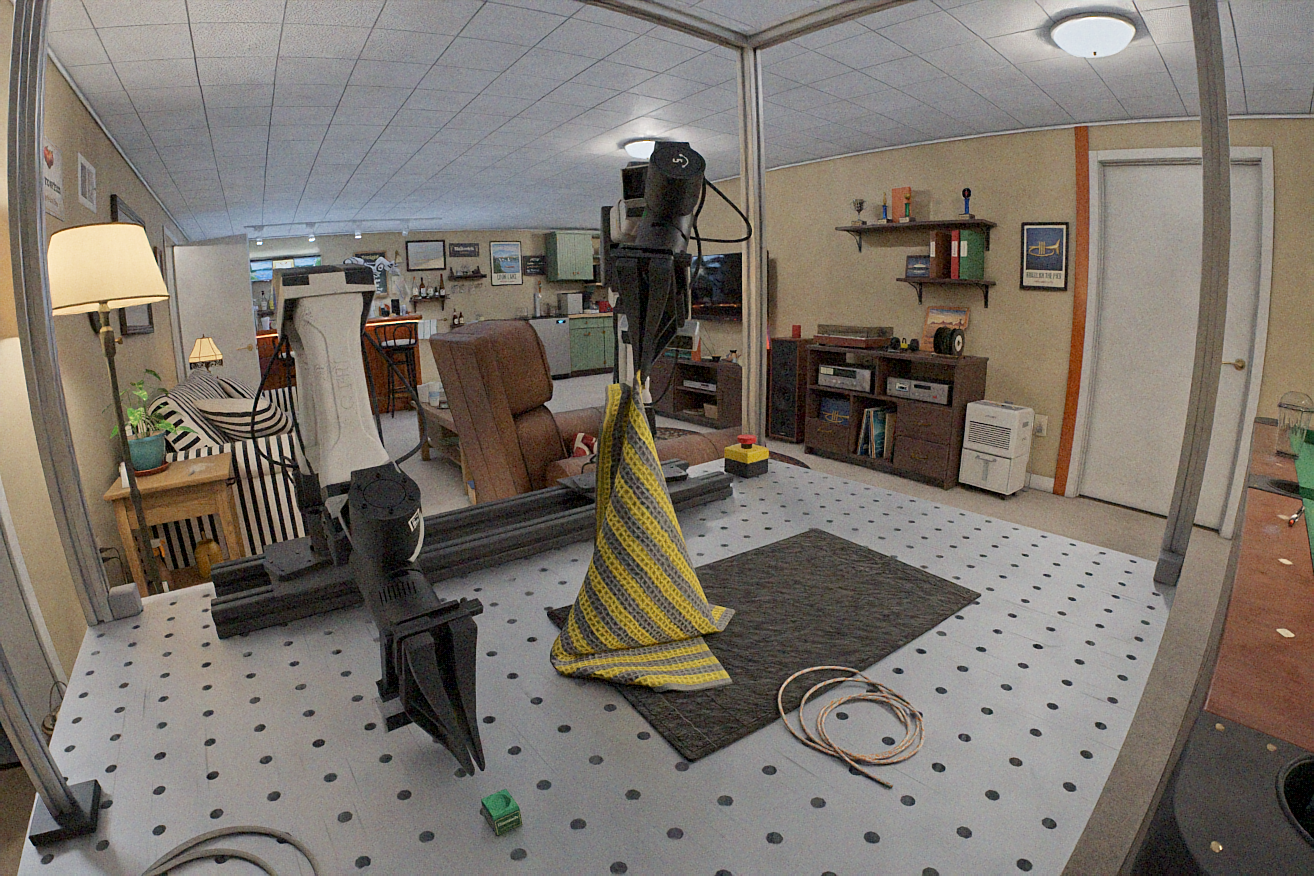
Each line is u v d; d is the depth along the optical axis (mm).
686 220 621
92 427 1880
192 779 409
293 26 1665
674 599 602
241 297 4781
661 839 387
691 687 556
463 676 426
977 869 324
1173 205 2329
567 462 1792
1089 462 3018
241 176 3541
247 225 5450
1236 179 2009
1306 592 452
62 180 1571
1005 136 2976
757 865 358
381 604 449
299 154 3290
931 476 3390
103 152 2114
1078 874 893
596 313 8595
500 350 1725
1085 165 2615
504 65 2330
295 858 350
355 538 444
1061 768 398
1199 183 2179
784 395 4533
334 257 6968
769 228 4743
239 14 1488
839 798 411
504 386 1759
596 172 4743
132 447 1829
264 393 4040
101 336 1343
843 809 400
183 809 375
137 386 1930
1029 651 567
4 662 304
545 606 738
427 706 434
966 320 3462
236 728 482
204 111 2248
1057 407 3079
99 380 2038
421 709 431
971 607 673
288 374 586
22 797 1016
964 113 2771
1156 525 2566
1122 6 1334
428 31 1904
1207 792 261
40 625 1111
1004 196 3087
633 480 585
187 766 423
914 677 552
